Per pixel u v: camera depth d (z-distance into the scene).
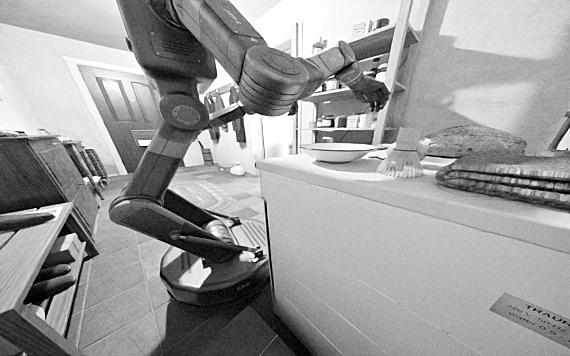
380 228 0.239
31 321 0.423
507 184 0.175
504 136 0.375
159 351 0.574
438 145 0.429
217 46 0.263
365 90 0.529
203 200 1.794
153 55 0.376
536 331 0.160
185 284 0.604
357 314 0.332
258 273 0.667
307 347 0.557
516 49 0.777
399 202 0.208
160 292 0.782
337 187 0.266
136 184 0.473
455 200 0.175
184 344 0.592
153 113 2.885
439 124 1.039
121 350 0.576
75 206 1.067
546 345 0.159
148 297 0.759
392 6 1.018
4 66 1.891
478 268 0.176
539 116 0.790
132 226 0.470
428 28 0.945
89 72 2.304
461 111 0.958
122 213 0.448
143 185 0.483
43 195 0.926
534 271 0.149
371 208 0.239
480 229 0.164
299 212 0.357
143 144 2.877
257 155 2.706
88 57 2.254
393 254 0.238
